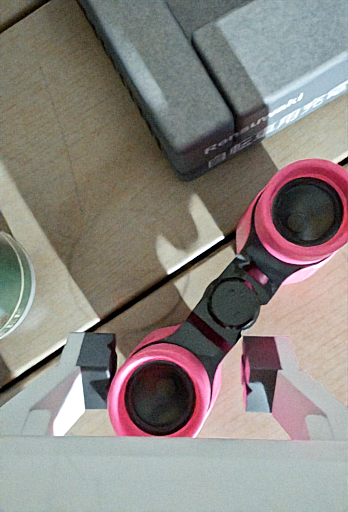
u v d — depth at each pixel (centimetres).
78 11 24.9
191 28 22.0
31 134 24.3
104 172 23.8
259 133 21.1
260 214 14.9
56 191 23.9
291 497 9.9
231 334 15.8
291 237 15.2
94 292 23.1
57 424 14.0
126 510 9.6
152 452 10.7
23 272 20.8
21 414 12.5
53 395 13.4
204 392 14.2
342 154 23.1
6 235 21.5
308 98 20.3
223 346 16.0
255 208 17.1
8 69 24.8
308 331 22.2
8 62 24.9
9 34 25.0
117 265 23.2
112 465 10.4
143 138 23.9
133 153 23.8
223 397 22.1
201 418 14.1
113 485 10.0
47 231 23.7
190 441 11.0
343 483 10.1
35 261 23.5
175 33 18.9
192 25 22.0
